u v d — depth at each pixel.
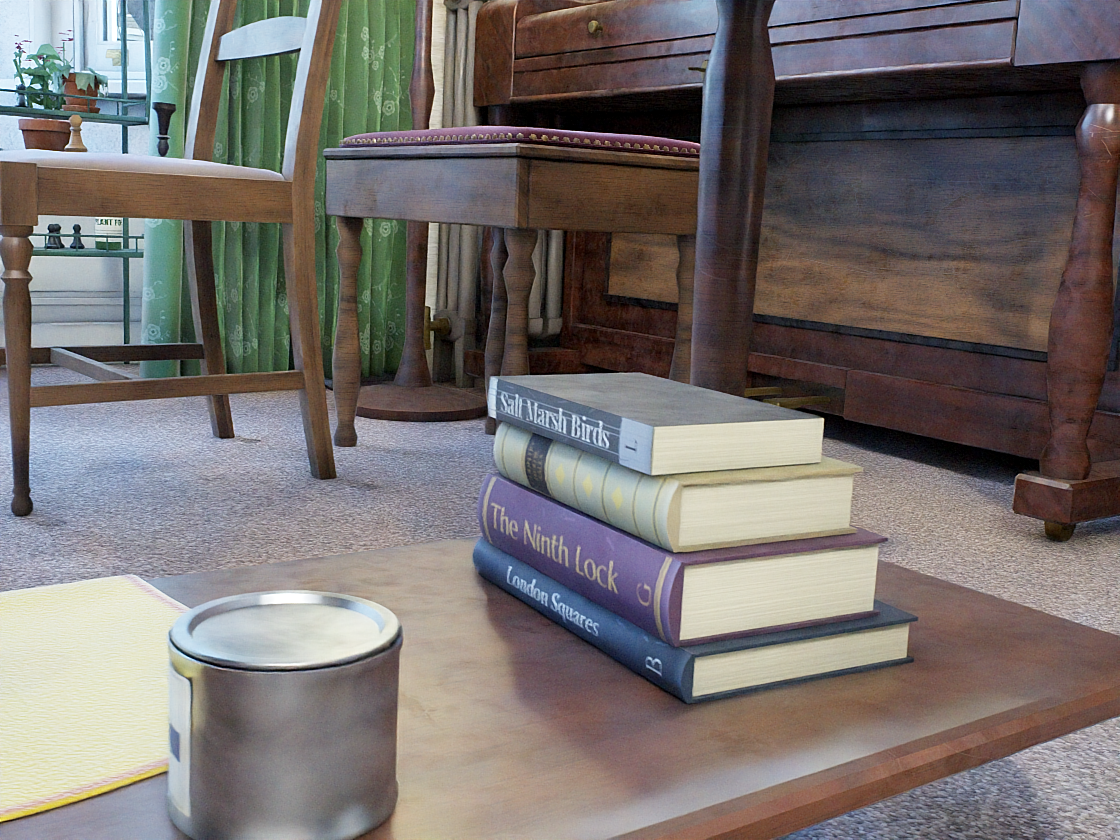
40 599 0.682
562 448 0.676
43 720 0.532
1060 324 1.605
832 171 2.258
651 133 2.662
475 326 2.800
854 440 2.376
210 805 0.434
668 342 2.611
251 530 1.526
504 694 0.587
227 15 1.978
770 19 1.967
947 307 2.073
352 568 0.777
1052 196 1.906
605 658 0.641
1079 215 1.592
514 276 1.618
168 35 2.396
